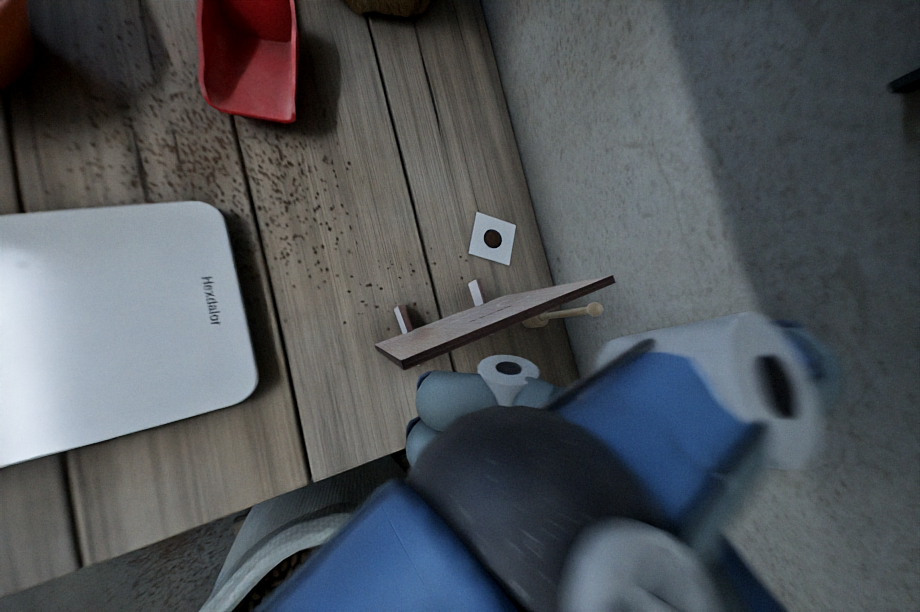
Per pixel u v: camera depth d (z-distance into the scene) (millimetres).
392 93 353
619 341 83
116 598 784
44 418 221
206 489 257
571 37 296
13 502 223
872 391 169
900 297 155
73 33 272
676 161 233
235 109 278
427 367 322
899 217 150
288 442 277
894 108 145
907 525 167
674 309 257
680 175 232
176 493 251
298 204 306
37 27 265
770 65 180
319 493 465
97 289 239
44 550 225
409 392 313
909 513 165
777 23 174
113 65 278
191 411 245
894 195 150
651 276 269
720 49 198
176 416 242
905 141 144
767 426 55
